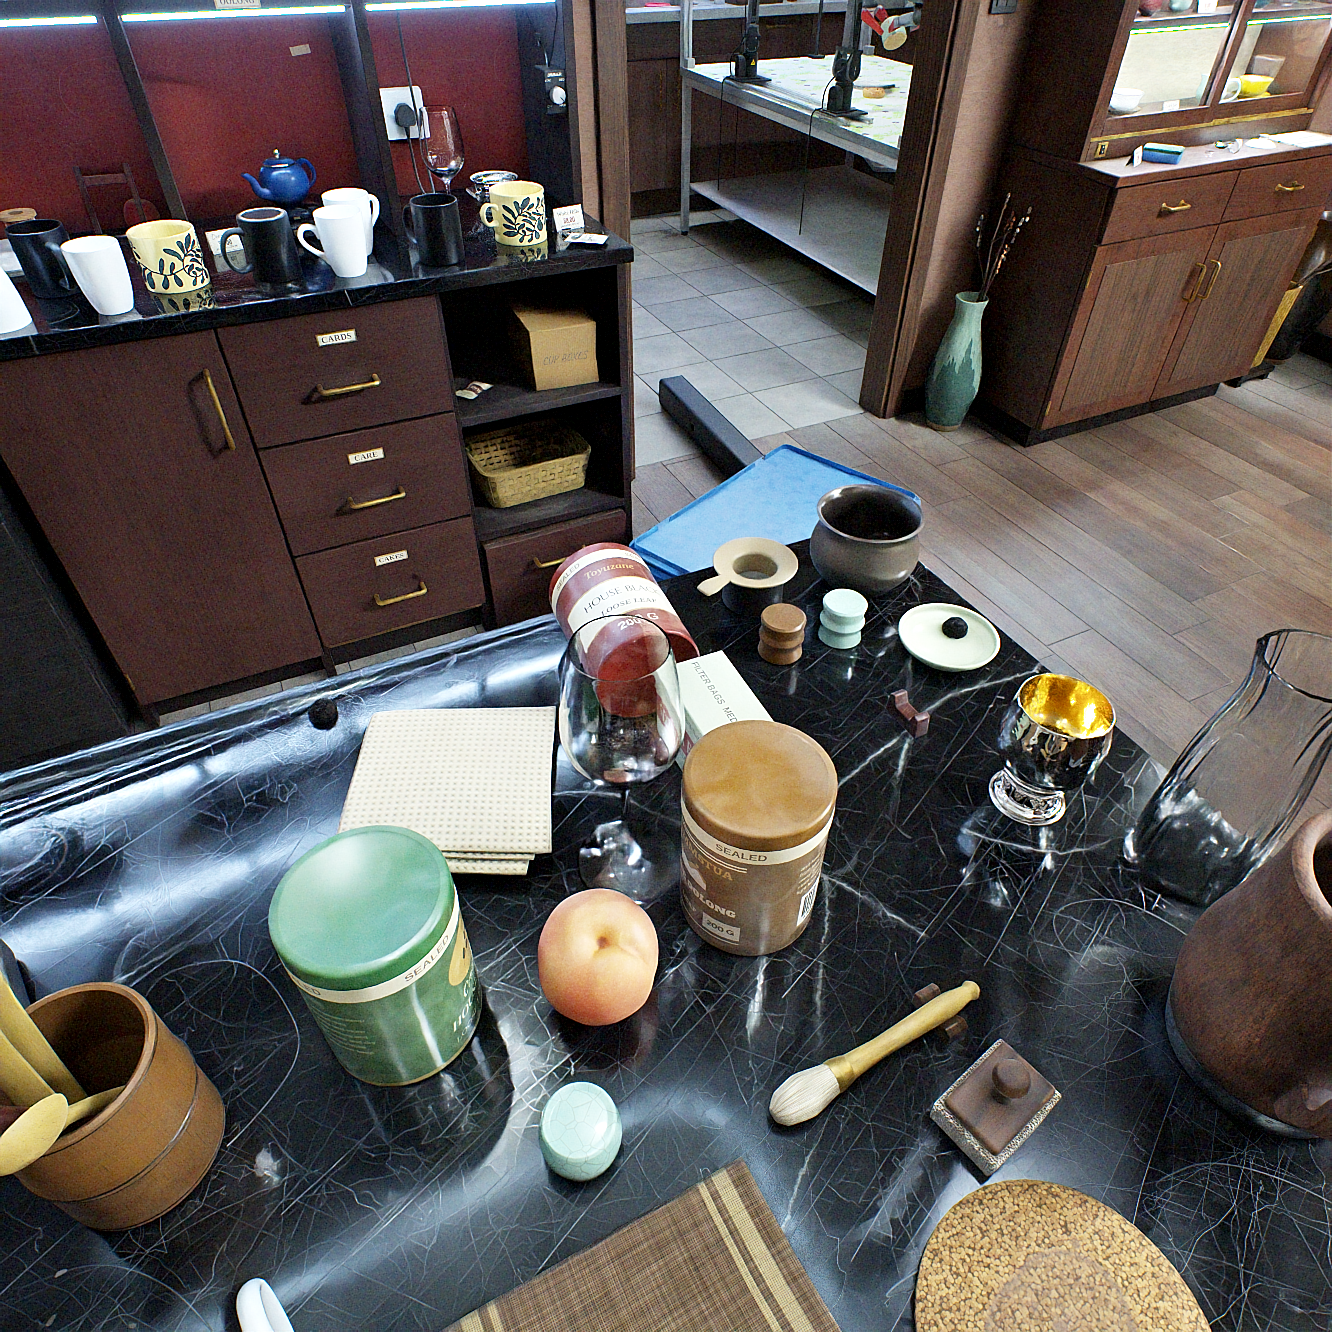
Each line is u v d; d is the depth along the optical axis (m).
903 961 0.605
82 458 1.502
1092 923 0.628
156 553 1.656
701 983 0.592
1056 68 2.344
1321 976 0.445
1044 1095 0.517
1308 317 3.173
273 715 0.774
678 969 0.599
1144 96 2.652
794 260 4.182
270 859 0.663
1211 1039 0.509
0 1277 0.467
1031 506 2.596
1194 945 0.529
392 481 1.778
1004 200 2.607
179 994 0.584
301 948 0.462
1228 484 2.697
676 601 0.897
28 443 1.453
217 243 1.635
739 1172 0.505
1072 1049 0.561
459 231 1.590
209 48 1.643
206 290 1.500
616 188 2.131
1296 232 2.707
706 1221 0.486
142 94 1.432
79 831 0.680
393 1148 0.515
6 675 1.611
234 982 0.590
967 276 2.794
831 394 3.132
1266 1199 0.499
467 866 0.642
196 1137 0.487
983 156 2.551
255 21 1.649
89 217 1.715
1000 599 2.266
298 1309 0.458
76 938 0.613
